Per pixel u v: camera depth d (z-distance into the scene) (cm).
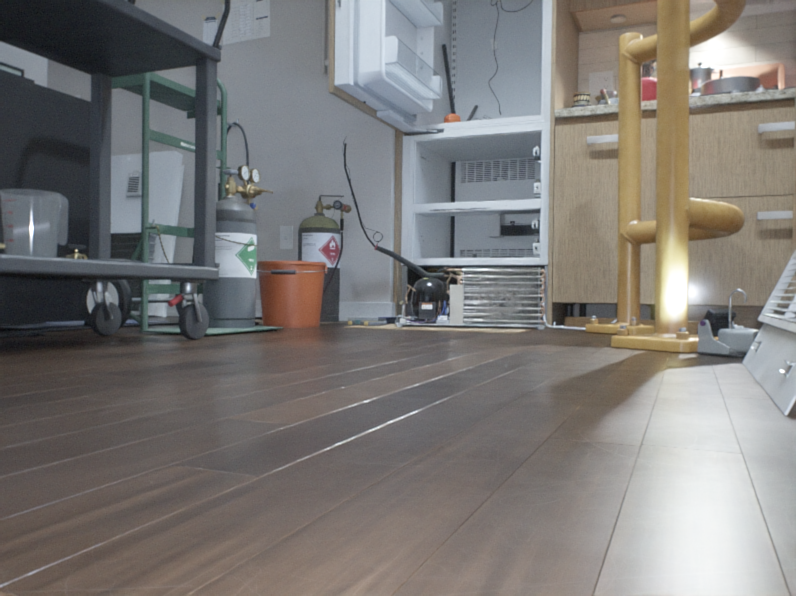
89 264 150.6
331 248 308.6
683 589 32.2
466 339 207.4
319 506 44.0
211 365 126.2
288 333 225.7
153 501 44.6
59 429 67.0
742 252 265.5
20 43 178.7
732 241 266.8
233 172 235.9
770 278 261.9
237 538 38.1
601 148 285.4
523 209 303.2
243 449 59.6
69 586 31.7
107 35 172.3
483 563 35.0
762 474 53.4
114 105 382.0
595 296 286.6
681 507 44.8
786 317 109.6
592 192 286.9
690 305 281.6
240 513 42.4
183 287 187.4
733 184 266.6
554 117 292.7
